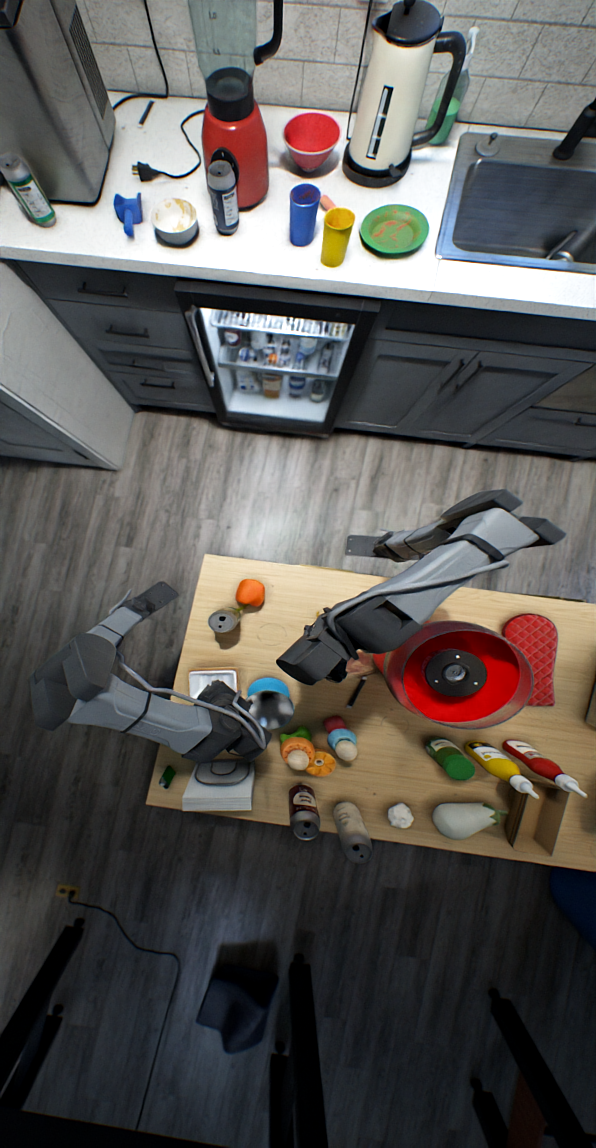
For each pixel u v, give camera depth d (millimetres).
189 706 460
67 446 1457
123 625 578
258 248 830
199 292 878
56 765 1688
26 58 601
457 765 670
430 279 817
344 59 757
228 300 891
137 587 1717
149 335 1142
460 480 1703
